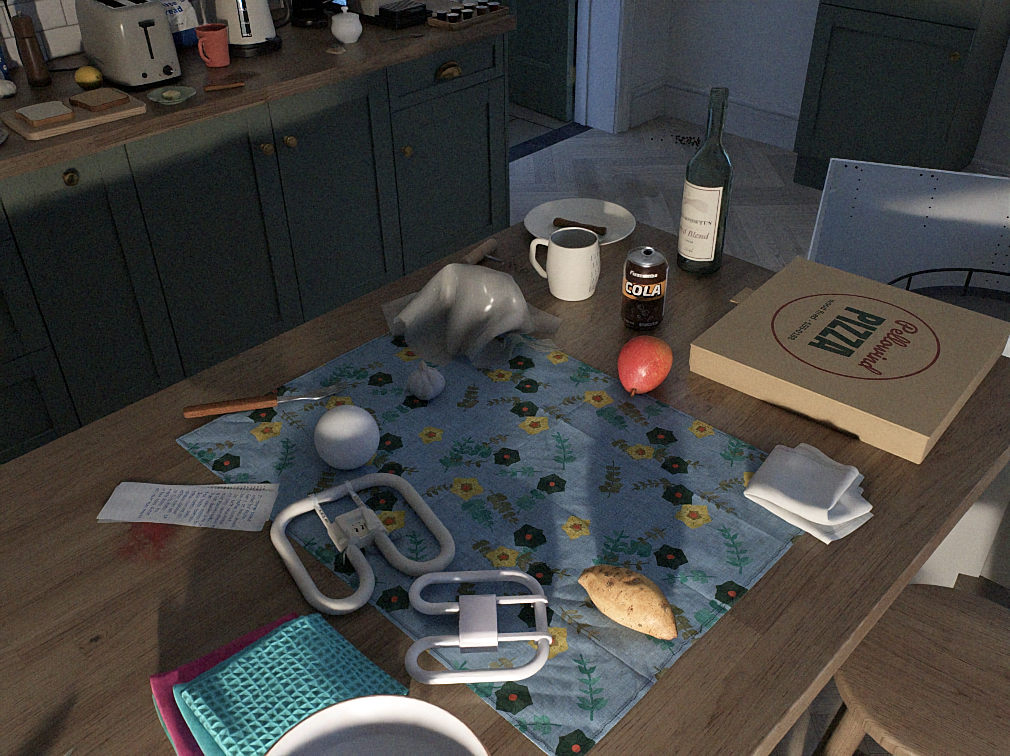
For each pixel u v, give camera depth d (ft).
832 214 8.288
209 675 2.904
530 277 5.088
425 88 9.241
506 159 10.500
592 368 4.362
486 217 10.684
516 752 2.750
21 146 6.755
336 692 2.823
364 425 3.668
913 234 8.139
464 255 5.308
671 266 5.169
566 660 3.011
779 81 14.088
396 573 3.327
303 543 3.455
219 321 8.580
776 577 3.294
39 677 2.992
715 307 4.804
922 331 4.312
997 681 3.957
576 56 14.918
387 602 3.218
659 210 12.695
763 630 3.104
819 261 8.569
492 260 5.254
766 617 3.149
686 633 3.094
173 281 8.039
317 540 3.467
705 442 3.906
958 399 3.883
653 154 14.323
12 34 8.167
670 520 3.529
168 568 3.367
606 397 4.173
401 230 9.756
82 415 7.920
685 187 4.883
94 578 3.333
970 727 3.778
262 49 8.498
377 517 3.481
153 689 2.888
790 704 2.872
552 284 4.845
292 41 8.900
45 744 2.796
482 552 3.405
